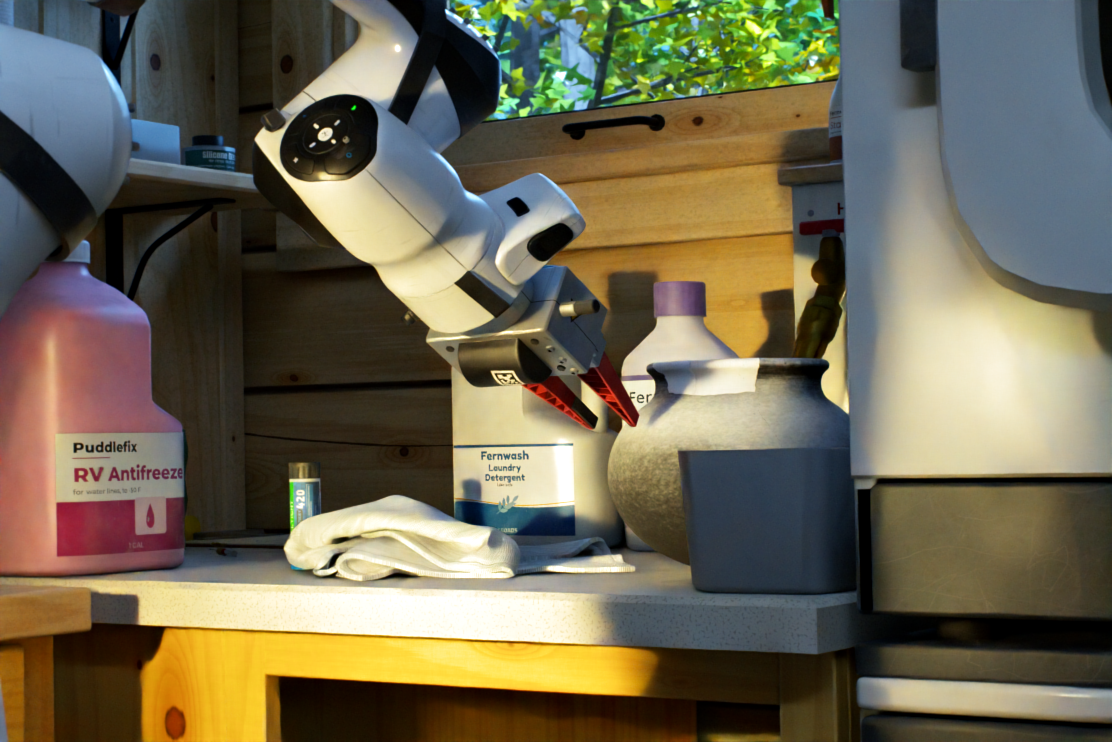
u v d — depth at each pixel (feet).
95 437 5.666
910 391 4.280
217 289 8.199
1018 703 4.136
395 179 4.370
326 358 8.143
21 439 5.649
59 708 5.675
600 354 4.909
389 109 4.610
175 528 5.901
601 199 7.356
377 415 8.000
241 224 8.385
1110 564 4.061
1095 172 3.950
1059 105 3.997
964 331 4.219
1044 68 4.007
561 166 7.378
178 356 8.011
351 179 4.338
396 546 5.362
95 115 3.196
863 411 4.335
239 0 8.413
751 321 7.124
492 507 6.602
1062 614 4.111
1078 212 3.968
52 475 5.612
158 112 7.974
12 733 5.026
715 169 7.113
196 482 8.065
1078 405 4.088
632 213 7.286
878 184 4.327
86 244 5.928
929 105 4.269
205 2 8.206
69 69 3.198
